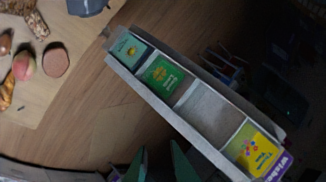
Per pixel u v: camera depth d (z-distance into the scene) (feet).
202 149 2.490
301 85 15.261
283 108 25.627
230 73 10.506
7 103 1.547
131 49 3.355
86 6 1.531
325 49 12.521
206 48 9.634
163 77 2.993
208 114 2.586
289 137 14.706
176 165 0.541
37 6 1.449
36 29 1.532
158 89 2.973
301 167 12.919
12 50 1.491
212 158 2.401
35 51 1.707
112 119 8.043
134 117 8.963
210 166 15.520
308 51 14.988
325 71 13.708
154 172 12.539
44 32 1.613
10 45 1.322
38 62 1.797
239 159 2.223
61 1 1.604
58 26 1.742
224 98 2.423
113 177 9.621
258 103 16.886
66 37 1.874
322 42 12.303
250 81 11.459
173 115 2.794
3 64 1.472
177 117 2.760
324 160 7.981
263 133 2.206
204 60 10.023
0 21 1.186
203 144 2.503
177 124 2.732
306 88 14.890
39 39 1.615
